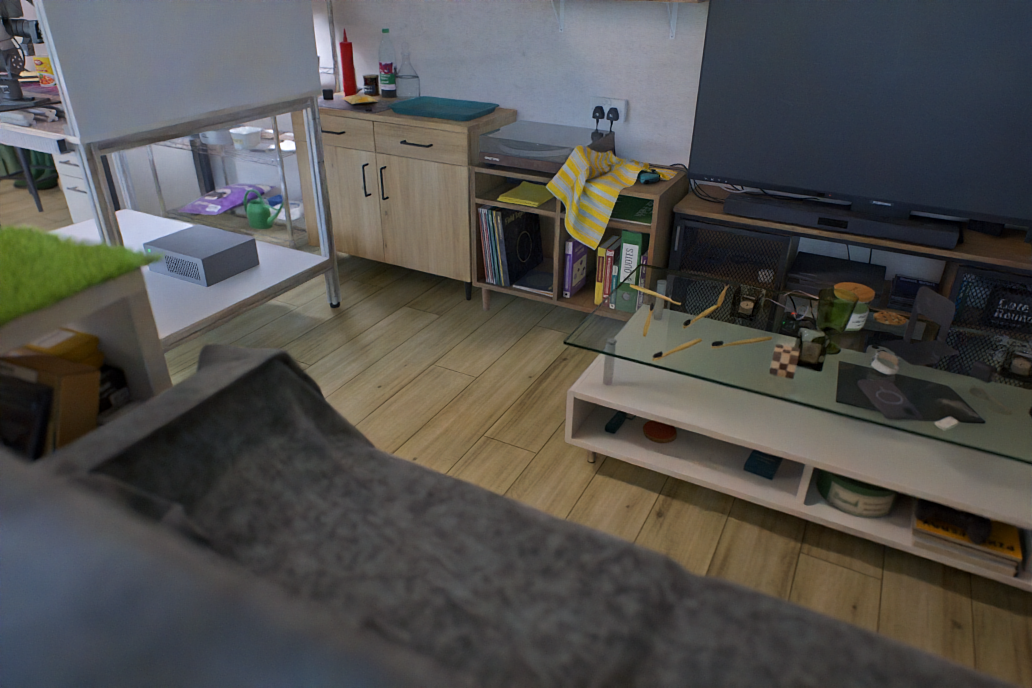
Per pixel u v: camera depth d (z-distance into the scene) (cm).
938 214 221.0
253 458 126.9
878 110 216.9
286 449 131.3
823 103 223.2
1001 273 208.7
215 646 42.4
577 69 279.0
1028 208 209.4
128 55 192.5
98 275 129.9
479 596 108.4
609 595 109.2
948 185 216.5
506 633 102.5
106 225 199.9
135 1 190.8
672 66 261.7
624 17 262.4
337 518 122.5
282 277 268.7
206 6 209.9
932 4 199.8
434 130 272.6
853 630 104.1
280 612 44.3
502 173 263.0
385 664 41.4
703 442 197.8
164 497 115.3
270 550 115.7
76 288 125.0
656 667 99.8
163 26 199.5
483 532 120.4
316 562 113.9
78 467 107.7
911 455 168.0
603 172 256.6
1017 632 157.9
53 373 137.0
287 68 242.6
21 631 44.3
